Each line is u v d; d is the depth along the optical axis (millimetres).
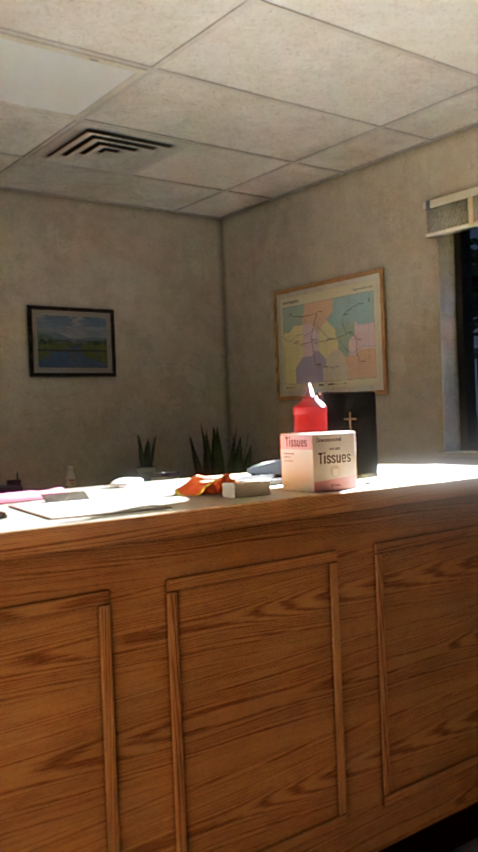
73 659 1479
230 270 5407
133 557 1556
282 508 1650
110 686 1514
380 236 4351
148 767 1569
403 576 2004
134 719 1552
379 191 4345
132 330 5056
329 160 4306
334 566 1856
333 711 1858
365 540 1927
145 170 4356
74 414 4815
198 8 2660
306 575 1816
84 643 1493
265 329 5141
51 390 4731
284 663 1774
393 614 1981
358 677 1907
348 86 3341
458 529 2122
